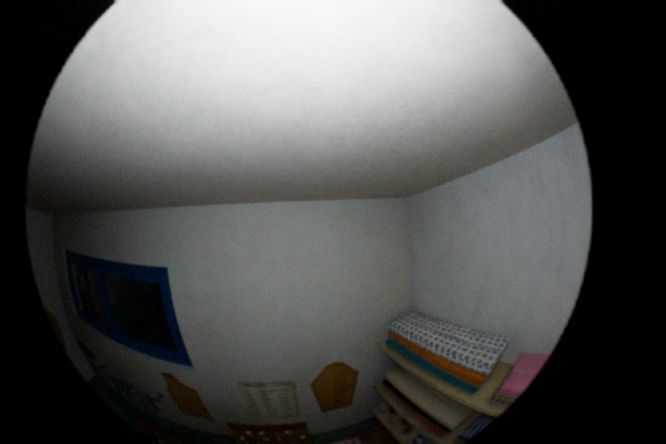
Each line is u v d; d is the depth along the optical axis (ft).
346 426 1.749
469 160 1.223
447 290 1.927
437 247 2.240
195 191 1.620
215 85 0.472
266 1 0.201
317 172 1.494
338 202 2.708
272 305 2.217
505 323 0.774
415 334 1.667
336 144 1.033
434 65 0.379
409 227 2.910
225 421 1.319
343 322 2.365
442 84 0.462
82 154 0.394
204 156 0.973
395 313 2.567
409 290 2.705
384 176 1.706
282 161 1.217
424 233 2.536
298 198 2.408
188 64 0.339
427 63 0.381
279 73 0.481
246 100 0.591
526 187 0.799
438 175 1.711
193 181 1.346
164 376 1.365
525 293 0.641
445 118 0.691
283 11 0.243
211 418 1.252
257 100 0.603
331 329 2.306
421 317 2.059
